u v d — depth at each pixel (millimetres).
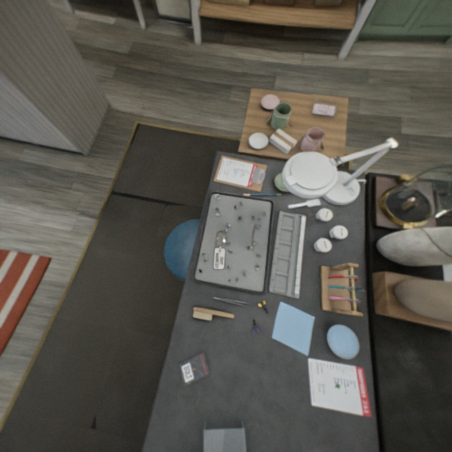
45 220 1799
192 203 1831
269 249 767
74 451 1340
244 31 2480
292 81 2245
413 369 666
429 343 687
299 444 613
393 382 656
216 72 2307
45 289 1625
